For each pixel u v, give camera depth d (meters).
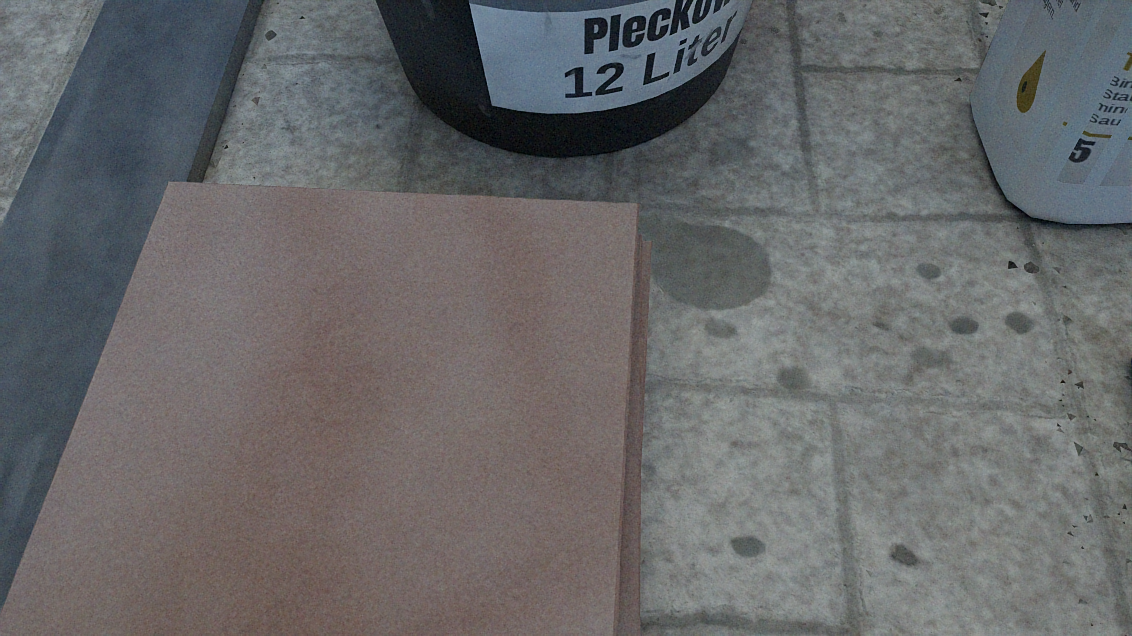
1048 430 0.524
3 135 0.662
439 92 0.621
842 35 0.691
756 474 0.515
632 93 0.586
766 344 0.557
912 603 0.477
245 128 0.659
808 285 0.578
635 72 0.570
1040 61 0.543
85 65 0.669
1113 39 0.488
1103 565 0.484
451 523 0.416
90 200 0.604
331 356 0.462
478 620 0.394
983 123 0.619
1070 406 0.531
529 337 0.465
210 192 0.519
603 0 0.513
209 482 0.430
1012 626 0.470
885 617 0.474
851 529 0.498
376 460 0.433
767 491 0.510
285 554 0.411
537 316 0.471
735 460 0.520
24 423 0.522
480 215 0.505
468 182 0.628
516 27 0.531
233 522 0.419
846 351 0.553
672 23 0.546
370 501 0.423
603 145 0.627
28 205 0.604
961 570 0.485
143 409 0.450
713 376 0.547
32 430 0.520
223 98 0.662
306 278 0.487
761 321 0.566
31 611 0.401
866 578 0.484
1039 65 0.544
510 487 0.424
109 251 0.583
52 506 0.426
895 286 0.576
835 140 0.638
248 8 0.700
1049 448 0.518
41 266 0.578
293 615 0.397
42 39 0.712
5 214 0.625
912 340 0.556
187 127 0.635
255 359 0.463
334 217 0.507
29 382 0.536
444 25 0.552
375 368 0.458
